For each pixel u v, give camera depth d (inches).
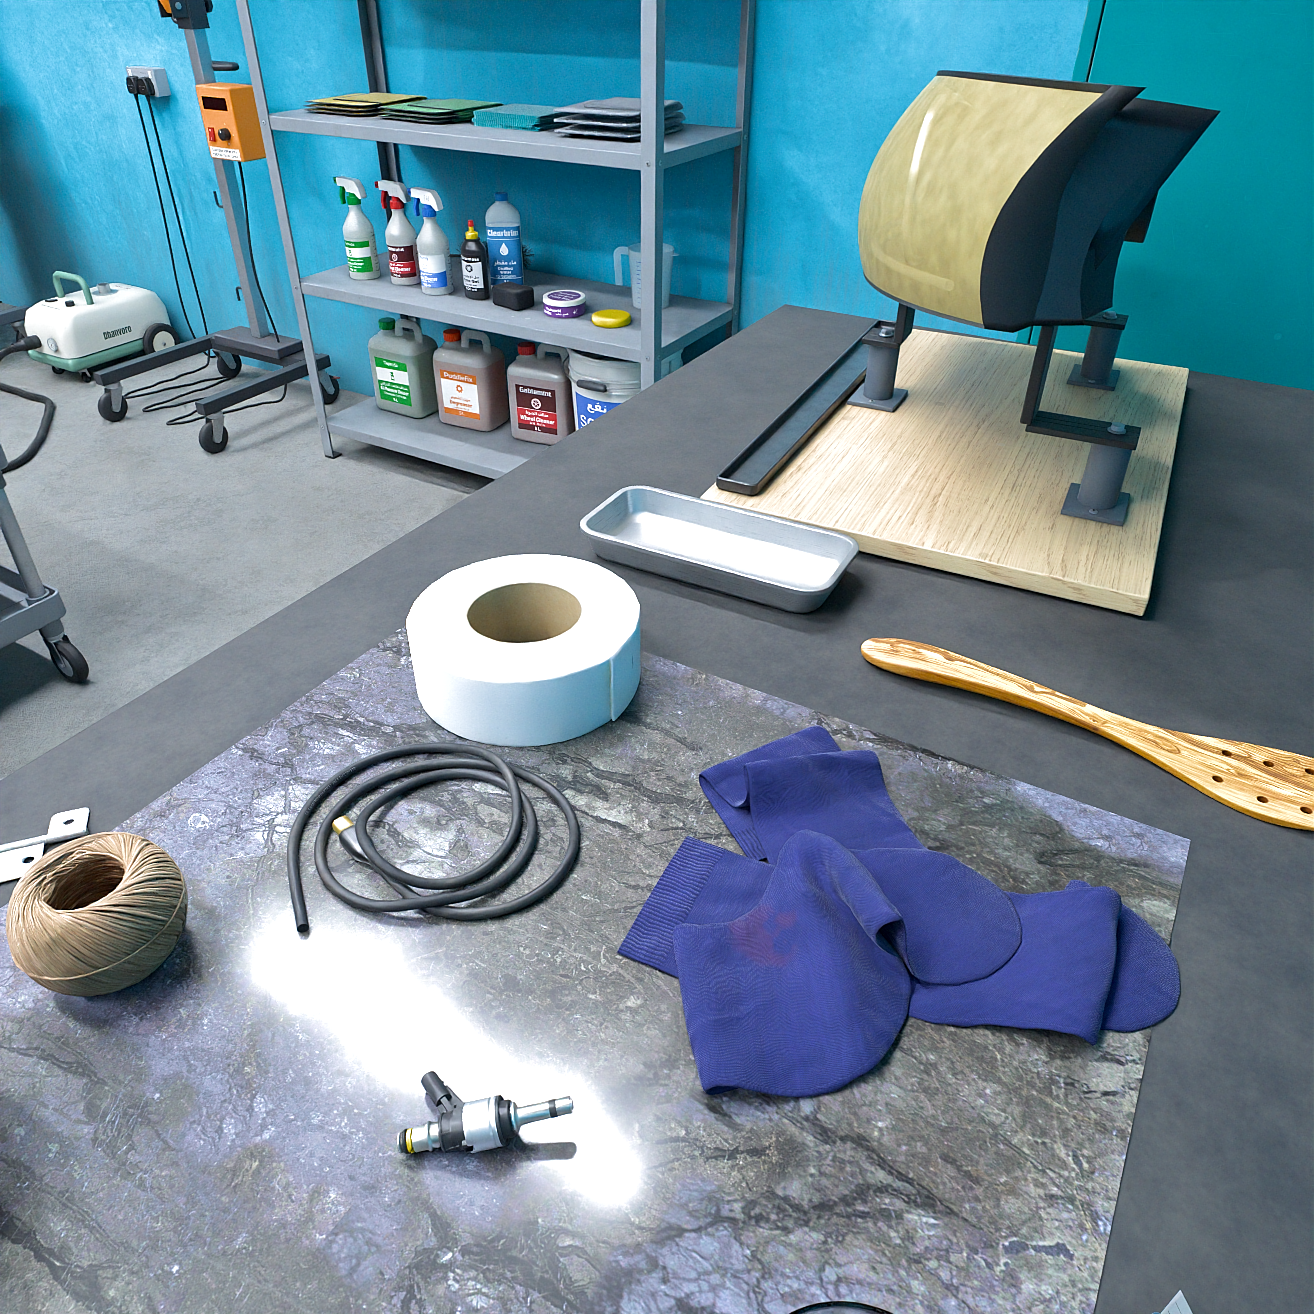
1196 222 49.96
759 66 92.66
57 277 143.15
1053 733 25.83
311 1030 18.71
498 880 21.37
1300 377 50.93
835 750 24.87
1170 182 49.69
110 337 144.71
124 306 145.54
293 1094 17.67
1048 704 25.89
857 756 23.90
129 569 102.06
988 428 39.97
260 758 24.97
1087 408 41.71
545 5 100.27
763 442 38.49
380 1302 14.96
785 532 32.90
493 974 19.73
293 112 104.55
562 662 24.69
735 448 40.47
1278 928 20.71
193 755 25.10
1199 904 21.23
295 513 112.15
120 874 19.90
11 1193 16.26
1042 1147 16.90
